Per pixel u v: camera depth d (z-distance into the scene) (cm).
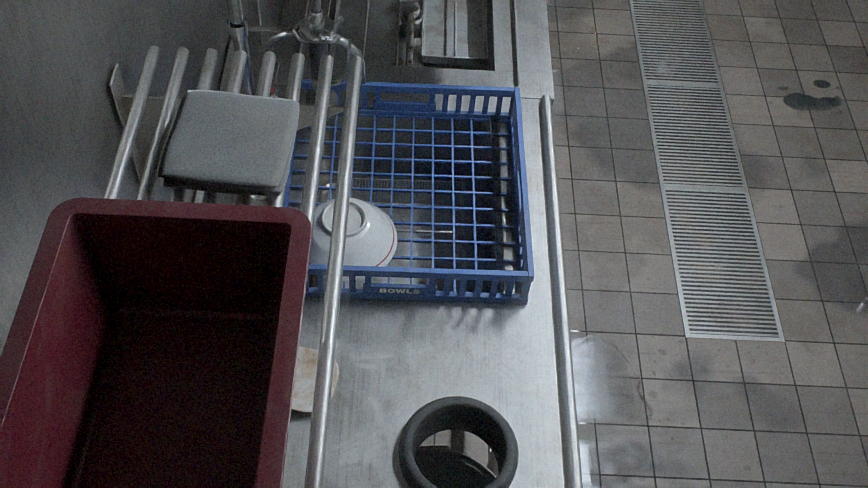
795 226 301.5
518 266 182.0
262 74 121.1
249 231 88.8
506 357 170.7
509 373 168.7
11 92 88.7
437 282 210.2
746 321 278.5
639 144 320.7
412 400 164.7
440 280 210.5
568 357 168.7
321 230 177.9
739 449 253.4
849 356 272.6
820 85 342.1
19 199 91.8
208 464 88.2
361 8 244.1
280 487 72.3
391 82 213.0
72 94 104.8
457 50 235.7
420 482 152.5
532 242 186.9
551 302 178.4
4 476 74.6
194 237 89.7
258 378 93.9
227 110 113.3
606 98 333.7
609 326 275.6
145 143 127.4
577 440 159.1
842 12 368.3
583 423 256.3
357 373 167.5
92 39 110.5
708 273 288.7
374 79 213.4
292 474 155.6
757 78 343.2
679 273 288.2
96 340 92.6
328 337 97.7
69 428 86.2
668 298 282.5
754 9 367.2
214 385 93.2
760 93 338.4
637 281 285.8
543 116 206.1
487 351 171.3
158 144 113.1
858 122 331.4
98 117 114.0
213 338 96.4
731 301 282.7
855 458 253.2
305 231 87.3
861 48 355.7
